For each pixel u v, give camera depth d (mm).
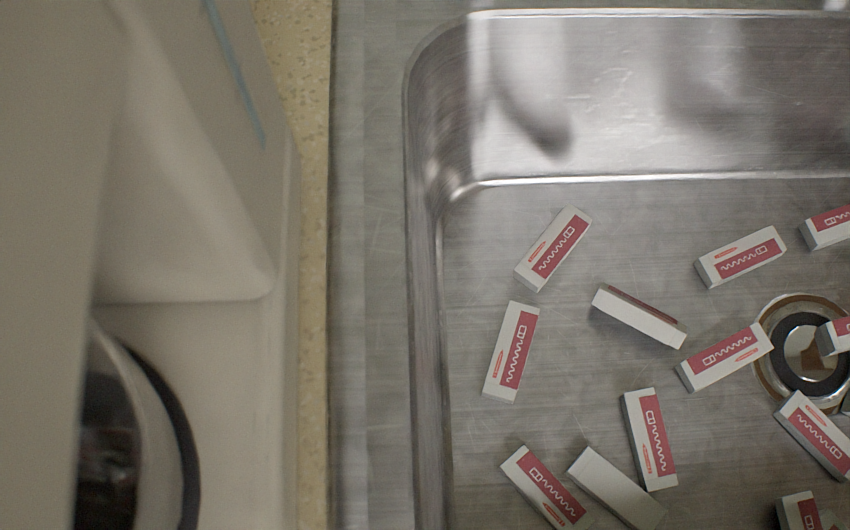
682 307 528
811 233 534
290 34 410
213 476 276
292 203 334
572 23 419
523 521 476
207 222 230
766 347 502
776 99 485
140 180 202
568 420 500
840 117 504
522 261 528
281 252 314
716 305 528
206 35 202
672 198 559
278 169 304
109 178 200
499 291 534
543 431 498
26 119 105
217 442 281
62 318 115
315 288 356
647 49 440
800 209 555
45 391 108
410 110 410
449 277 538
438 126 477
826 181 564
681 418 499
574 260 542
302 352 345
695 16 414
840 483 480
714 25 421
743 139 527
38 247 108
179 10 178
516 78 462
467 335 522
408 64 400
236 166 234
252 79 259
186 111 186
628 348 518
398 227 364
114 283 274
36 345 106
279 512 277
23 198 104
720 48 439
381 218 366
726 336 520
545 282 531
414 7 413
